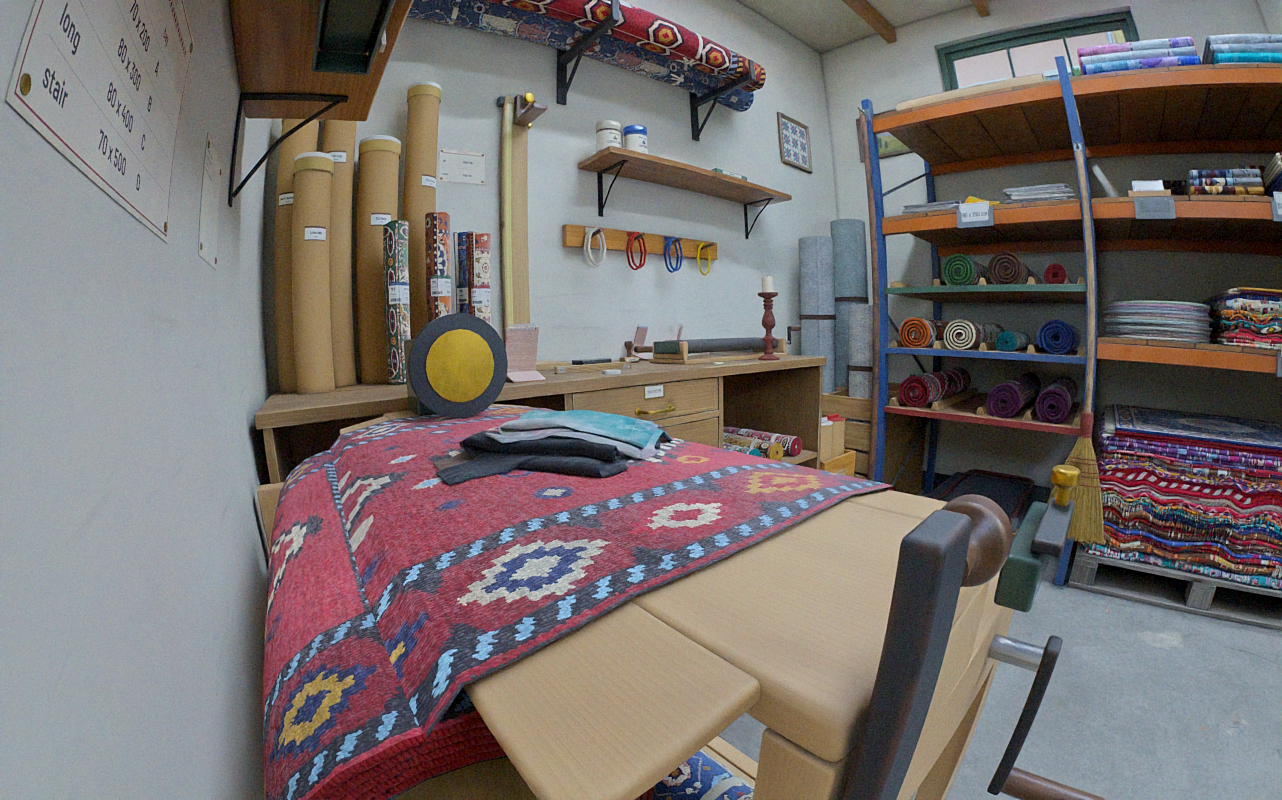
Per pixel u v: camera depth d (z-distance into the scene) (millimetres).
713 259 2153
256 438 833
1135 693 730
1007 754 288
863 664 159
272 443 765
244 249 773
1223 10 720
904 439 2303
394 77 1287
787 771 150
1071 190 1234
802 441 1886
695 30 2028
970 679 282
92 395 166
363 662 210
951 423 2404
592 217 1796
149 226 251
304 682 202
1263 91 555
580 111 1714
